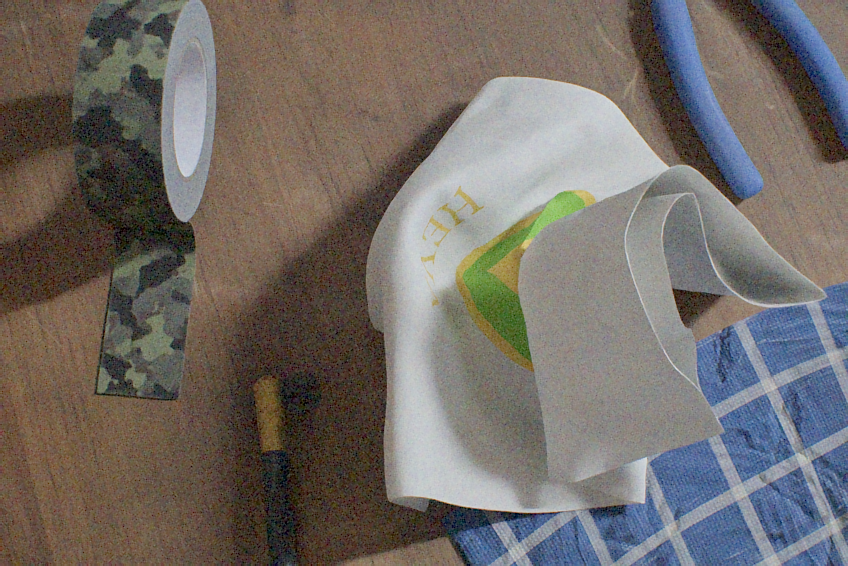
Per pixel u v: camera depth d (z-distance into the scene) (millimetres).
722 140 528
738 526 494
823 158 537
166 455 509
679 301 521
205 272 530
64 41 562
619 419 469
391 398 458
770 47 552
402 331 463
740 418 506
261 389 505
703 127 531
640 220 436
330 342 520
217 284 528
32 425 514
